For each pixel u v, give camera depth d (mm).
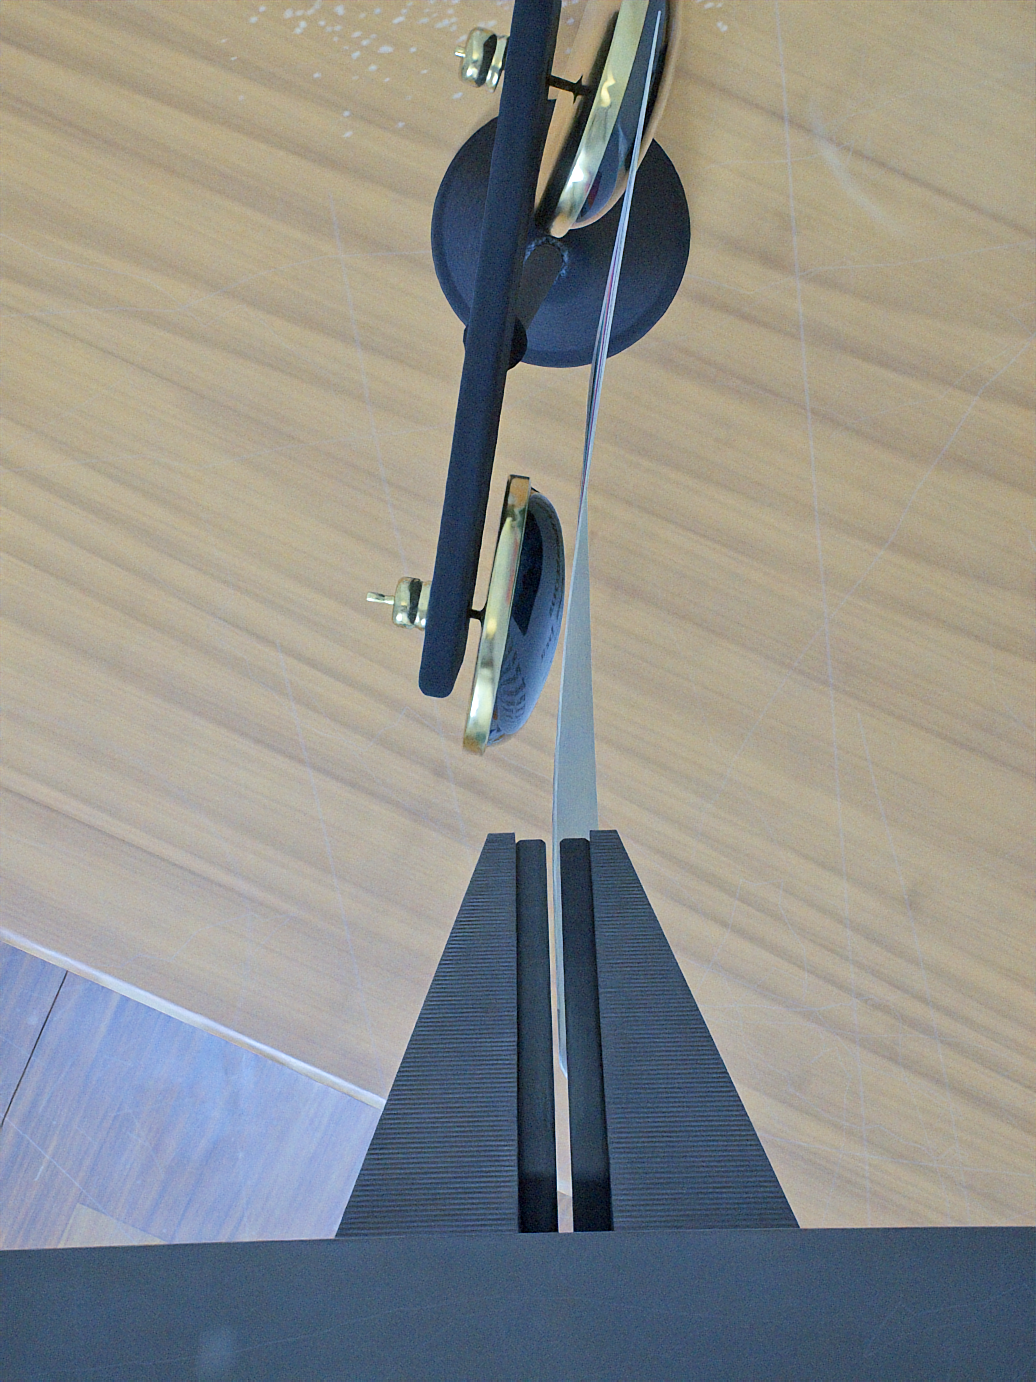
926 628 313
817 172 297
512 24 180
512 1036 125
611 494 312
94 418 316
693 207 300
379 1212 113
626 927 134
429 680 195
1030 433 304
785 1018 331
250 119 302
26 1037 1038
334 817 329
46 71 303
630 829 325
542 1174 118
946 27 291
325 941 335
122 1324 80
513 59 180
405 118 300
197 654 324
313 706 325
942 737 317
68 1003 1031
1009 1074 331
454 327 307
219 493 317
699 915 328
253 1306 80
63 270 310
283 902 334
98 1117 1046
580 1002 130
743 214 300
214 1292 81
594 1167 118
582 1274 81
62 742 330
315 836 330
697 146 298
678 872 327
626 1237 82
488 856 141
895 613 313
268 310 309
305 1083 1032
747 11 292
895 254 299
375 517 316
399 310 307
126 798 331
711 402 307
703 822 324
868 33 292
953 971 327
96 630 324
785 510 310
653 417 308
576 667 206
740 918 328
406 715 324
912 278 300
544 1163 119
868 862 323
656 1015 127
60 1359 79
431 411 311
